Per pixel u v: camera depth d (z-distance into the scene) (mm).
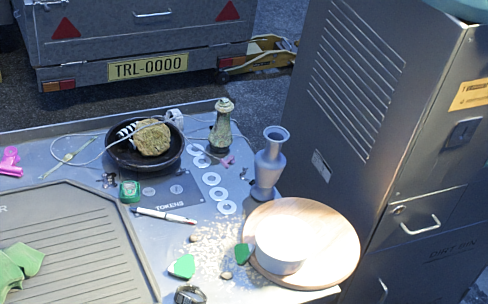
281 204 1389
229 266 1268
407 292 1802
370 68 1296
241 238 1314
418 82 1171
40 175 1387
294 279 1243
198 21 2525
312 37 1493
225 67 2946
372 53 1285
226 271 1245
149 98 2809
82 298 1167
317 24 1460
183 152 1499
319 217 1375
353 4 1311
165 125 1465
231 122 1604
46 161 1421
